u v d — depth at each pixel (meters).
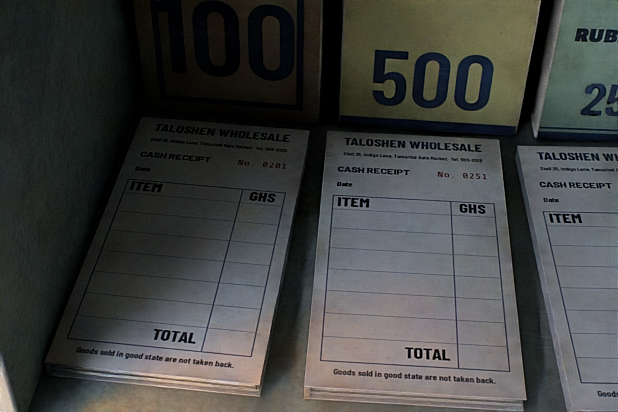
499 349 0.495
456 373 0.484
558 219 0.563
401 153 0.602
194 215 0.560
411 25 0.582
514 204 0.585
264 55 0.603
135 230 0.550
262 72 0.611
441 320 0.508
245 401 0.481
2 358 0.435
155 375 0.484
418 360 0.489
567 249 0.546
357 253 0.541
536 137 0.627
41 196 0.471
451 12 0.575
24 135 0.442
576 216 0.565
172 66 0.615
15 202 0.437
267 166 0.591
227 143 0.606
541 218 0.564
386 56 0.598
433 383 0.479
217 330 0.500
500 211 0.567
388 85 0.611
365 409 0.479
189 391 0.485
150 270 0.529
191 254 0.538
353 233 0.552
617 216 0.566
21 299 0.453
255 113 0.632
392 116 0.626
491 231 0.555
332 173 0.588
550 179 0.588
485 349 0.495
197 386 0.486
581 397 0.475
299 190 0.590
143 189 0.575
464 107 0.617
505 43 0.586
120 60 0.599
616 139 0.625
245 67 0.610
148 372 0.481
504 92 0.608
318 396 0.483
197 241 0.545
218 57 0.607
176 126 0.617
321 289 0.522
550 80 0.598
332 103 0.652
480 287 0.525
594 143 0.627
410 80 0.607
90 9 0.530
